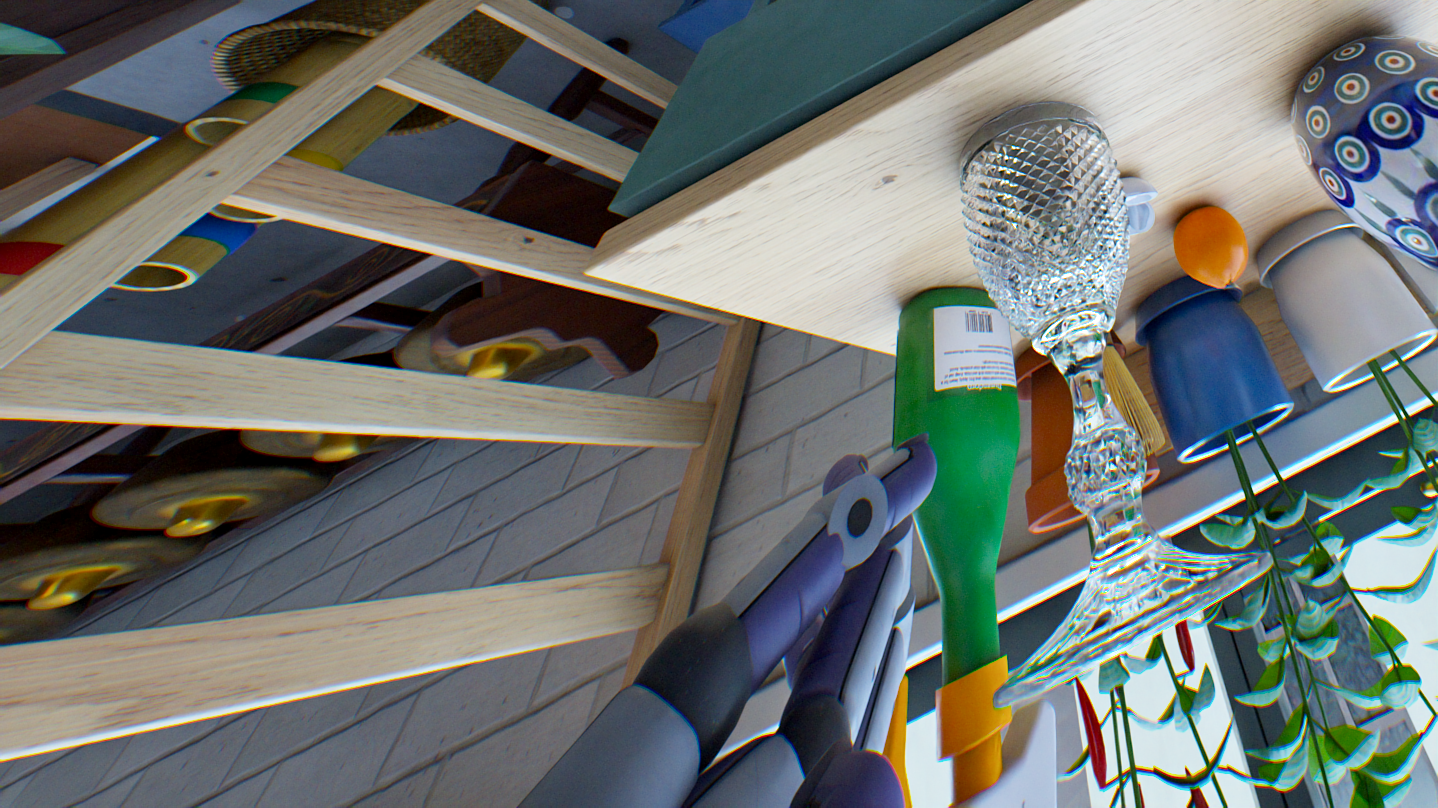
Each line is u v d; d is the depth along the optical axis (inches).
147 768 26.77
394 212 19.59
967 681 8.12
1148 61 9.76
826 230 9.91
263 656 13.52
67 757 29.25
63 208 18.69
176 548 27.84
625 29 39.16
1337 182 10.18
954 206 10.74
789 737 3.95
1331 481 19.50
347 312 24.30
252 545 35.56
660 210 8.98
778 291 10.67
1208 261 13.09
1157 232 14.70
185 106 33.31
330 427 16.18
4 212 30.41
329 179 18.53
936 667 20.23
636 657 19.95
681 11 31.30
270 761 24.46
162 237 14.92
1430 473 13.14
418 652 15.56
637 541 24.89
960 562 9.18
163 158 20.84
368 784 22.07
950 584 9.05
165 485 24.60
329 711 25.03
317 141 23.22
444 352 21.19
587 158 26.81
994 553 9.55
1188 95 10.89
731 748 17.62
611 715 3.62
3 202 30.53
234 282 42.10
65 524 25.99
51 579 25.83
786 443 25.38
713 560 22.90
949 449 10.09
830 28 10.79
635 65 32.02
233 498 26.41
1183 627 12.71
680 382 30.70
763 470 24.88
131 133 33.15
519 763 20.43
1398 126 9.22
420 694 23.87
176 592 35.27
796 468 24.31
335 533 33.23
